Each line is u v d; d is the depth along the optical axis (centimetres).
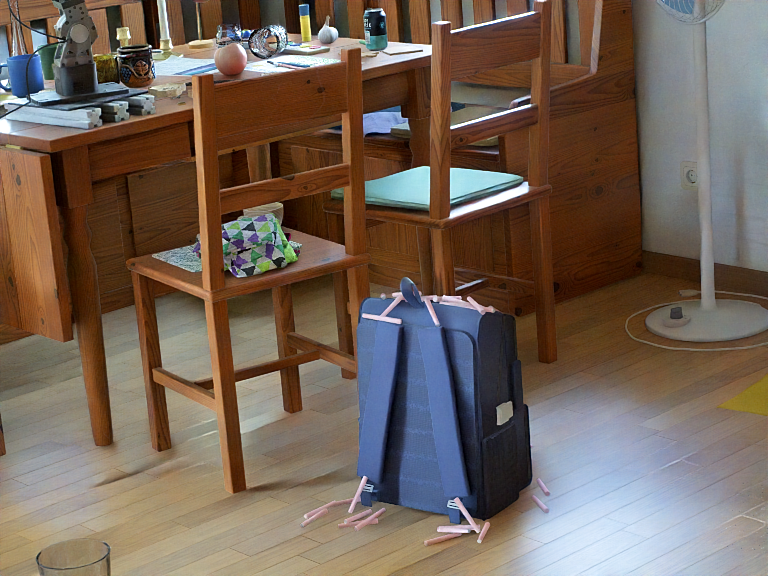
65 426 450.4
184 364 489.9
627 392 442.5
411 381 377.2
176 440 435.0
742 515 368.7
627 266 533.5
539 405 438.6
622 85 520.3
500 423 375.4
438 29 416.3
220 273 387.8
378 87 478.3
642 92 525.8
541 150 451.8
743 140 503.9
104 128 414.6
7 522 394.8
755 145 501.3
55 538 384.5
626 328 488.2
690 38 508.7
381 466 382.8
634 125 526.3
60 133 412.2
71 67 423.3
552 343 466.4
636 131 527.3
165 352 501.3
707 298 485.2
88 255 423.2
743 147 504.5
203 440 433.6
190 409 455.2
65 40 420.8
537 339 467.2
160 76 477.8
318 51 493.5
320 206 559.1
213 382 396.0
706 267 482.9
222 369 392.7
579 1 522.2
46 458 430.2
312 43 512.2
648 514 372.7
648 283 528.2
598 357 468.9
